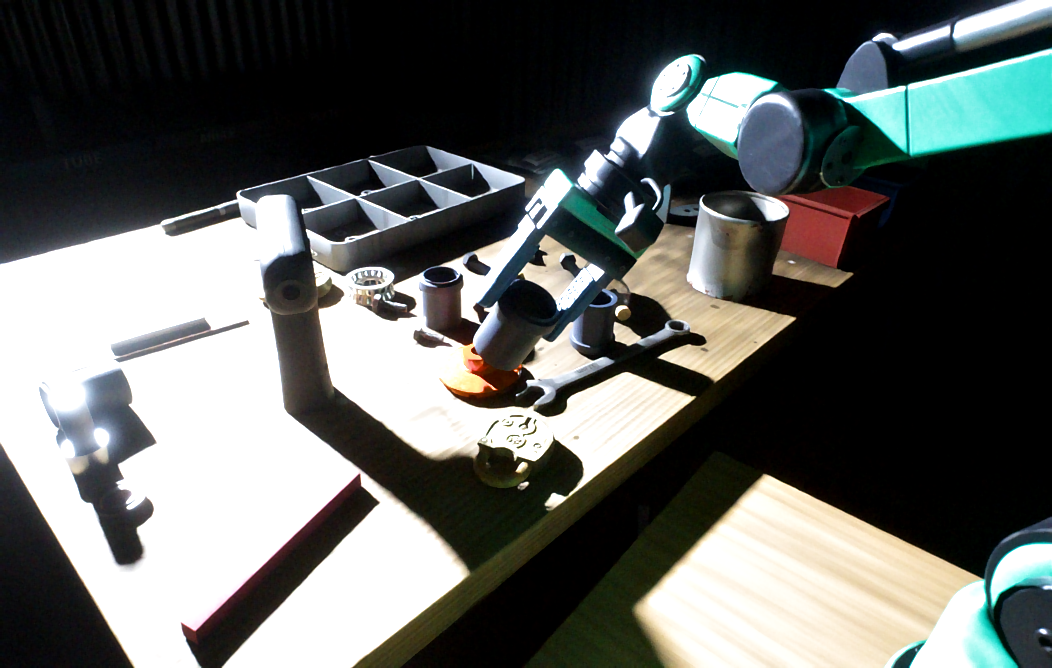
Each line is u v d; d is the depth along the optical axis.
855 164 0.338
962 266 1.883
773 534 0.546
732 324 0.745
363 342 0.690
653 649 0.457
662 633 0.468
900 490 1.747
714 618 0.479
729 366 0.675
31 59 2.310
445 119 2.415
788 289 0.820
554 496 0.517
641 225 0.387
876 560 0.527
